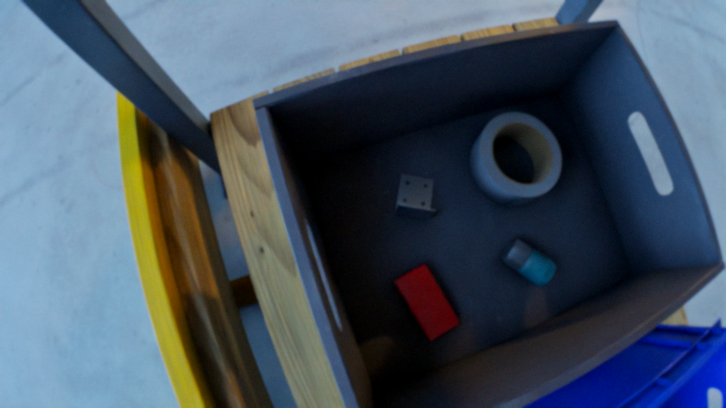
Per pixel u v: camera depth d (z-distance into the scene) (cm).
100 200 62.5
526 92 42.6
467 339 39.4
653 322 24.0
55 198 62.7
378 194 43.0
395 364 38.9
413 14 70.7
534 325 39.6
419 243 41.7
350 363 26.8
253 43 69.4
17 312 57.0
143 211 34.4
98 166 64.1
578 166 43.7
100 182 63.3
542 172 40.6
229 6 71.9
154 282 32.8
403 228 42.1
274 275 41.9
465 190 43.0
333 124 35.4
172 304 33.3
